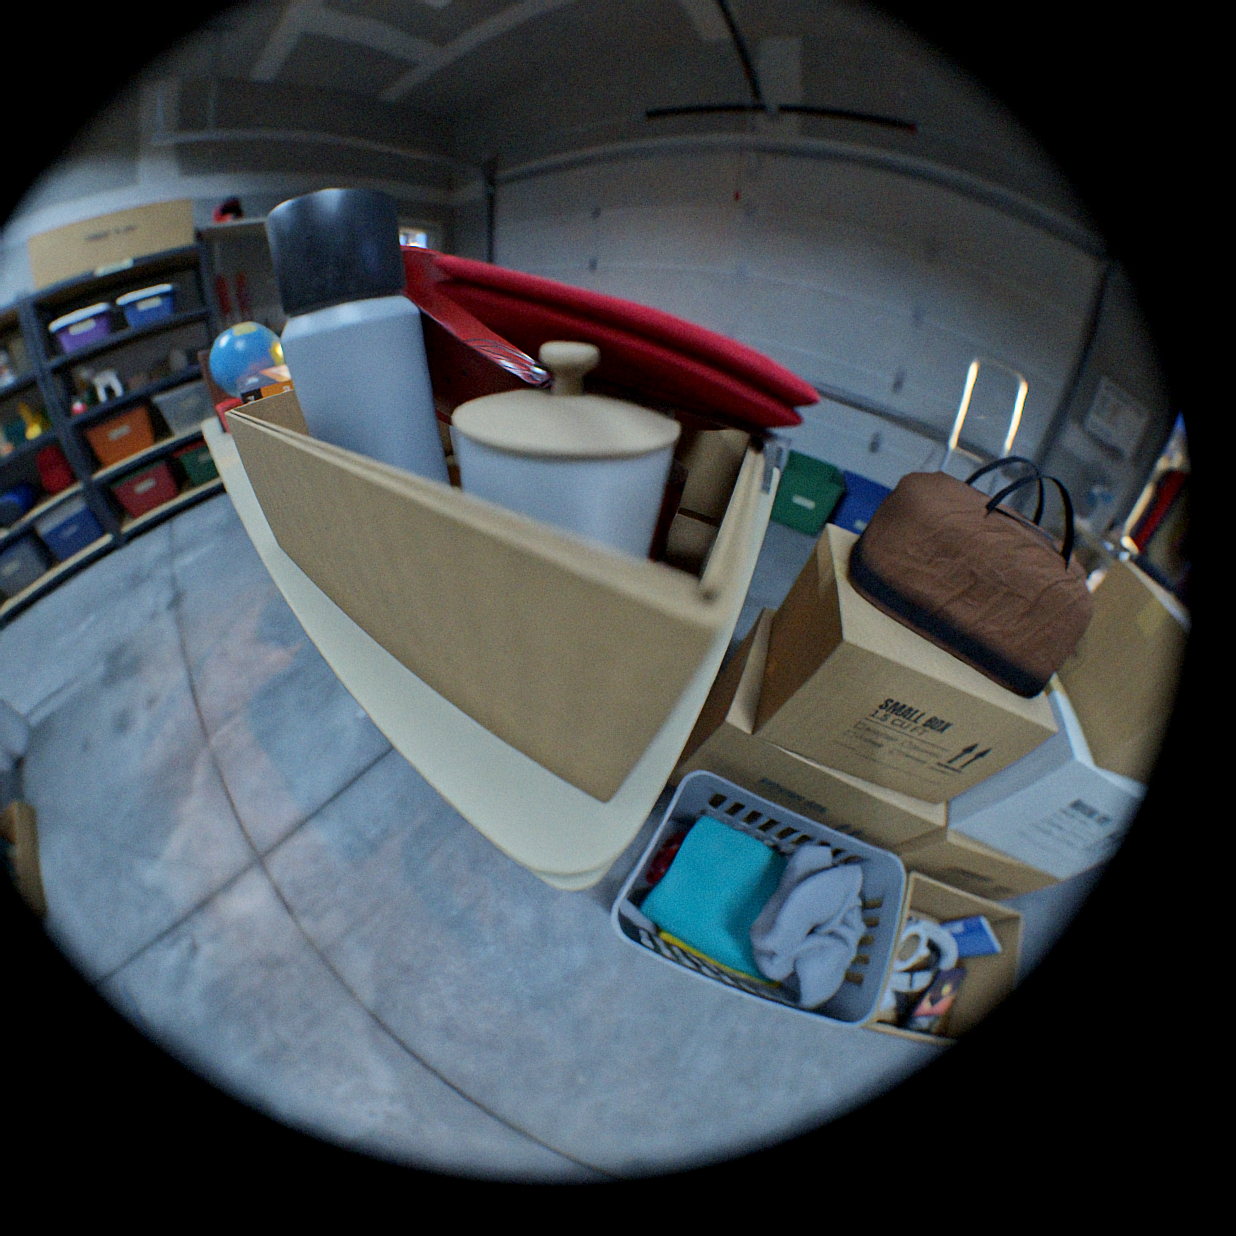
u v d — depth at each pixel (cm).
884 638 33.3
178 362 150.8
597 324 13.6
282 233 10.5
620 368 18.9
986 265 77.4
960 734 27.1
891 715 33.4
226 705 81.6
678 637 7.4
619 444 12.7
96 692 67.1
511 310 14.2
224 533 158.6
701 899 42.9
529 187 221.7
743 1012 29.9
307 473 15.8
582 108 159.2
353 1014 27.9
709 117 125.5
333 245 11.7
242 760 69.4
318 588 29.8
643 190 181.0
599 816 16.4
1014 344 87.3
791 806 52.5
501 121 193.2
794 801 51.3
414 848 61.7
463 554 10.6
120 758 54.3
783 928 27.7
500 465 13.4
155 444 151.4
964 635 27.8
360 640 25.5
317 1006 27.0
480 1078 21.1
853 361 166.4
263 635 106.7
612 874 59.7
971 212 65.9
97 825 34.9
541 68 135.3
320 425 17.3
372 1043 23.5
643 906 45.3
